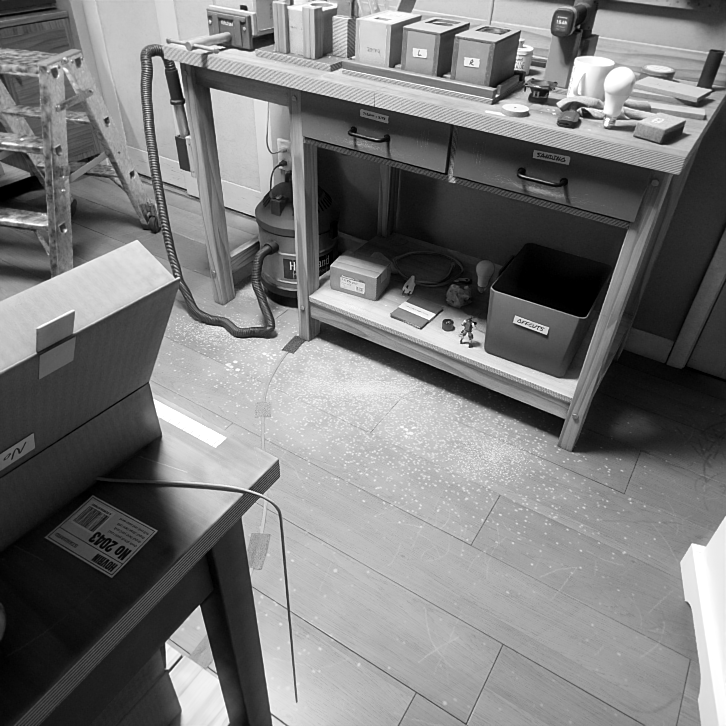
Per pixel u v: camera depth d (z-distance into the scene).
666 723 1.230
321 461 1.732
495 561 1.502
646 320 2.099
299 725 1.203
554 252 1.896
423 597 1.421
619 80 1.246
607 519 1.611
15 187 3.053
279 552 1.500
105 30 2.815
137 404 0.566
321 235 2.158
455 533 1.560
